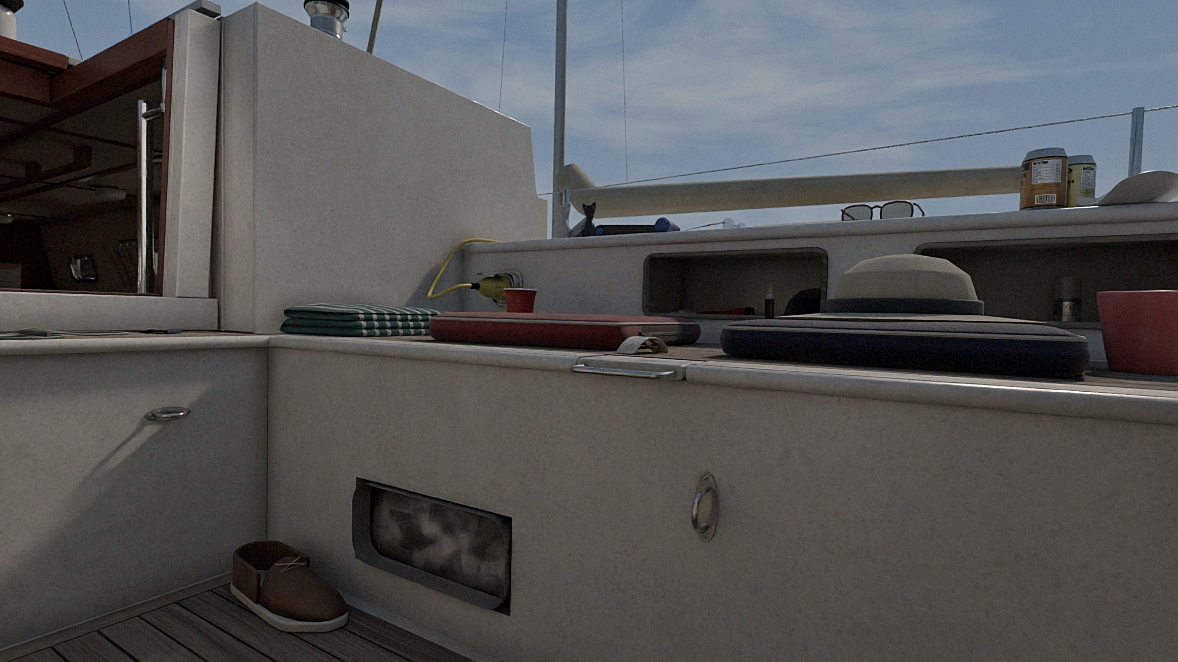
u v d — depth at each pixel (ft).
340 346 3.280
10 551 2.748
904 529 1.844
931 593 1.808
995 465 1.716
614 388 2.392
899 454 1.848
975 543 1.745
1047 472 1.652
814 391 1.954
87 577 2.998
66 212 12.243
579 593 2.501
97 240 12.715
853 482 1.920
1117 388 1.693
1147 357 2.241
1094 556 1.601
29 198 10.683
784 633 2.046
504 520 2.747
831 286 3.879
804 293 4.578
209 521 3.480
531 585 2.638
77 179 8.843
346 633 2.894
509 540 2.705
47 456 2.847
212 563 3.504
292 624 2.882
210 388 3.456
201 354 3.408
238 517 3.621
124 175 8.581
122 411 3.096
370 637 2.864
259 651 2.732
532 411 2.618
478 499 2.799
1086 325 3.170
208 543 3.480
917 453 1.821
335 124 4.438
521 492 2.659
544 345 3.126
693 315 4.369
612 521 2.408
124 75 4.654
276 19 4.032
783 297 5.242
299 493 3.580
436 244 5.334
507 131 6.094
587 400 2.462
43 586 2.853
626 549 2.375
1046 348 1.966
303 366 3.535
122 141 6.785
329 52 4.374
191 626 2.926
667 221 4.513
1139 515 1.551
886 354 2.247
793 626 2.030
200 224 4.057
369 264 4.740
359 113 4.609
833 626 1.960
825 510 1.968
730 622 2.149
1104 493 1.587
